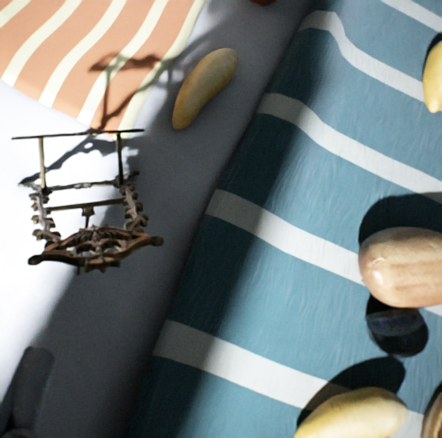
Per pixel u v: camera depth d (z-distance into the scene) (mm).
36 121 464
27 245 423
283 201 500
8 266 412
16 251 418
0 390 379
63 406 389
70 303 418
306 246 505
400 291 447
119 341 420
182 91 495
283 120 521
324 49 559
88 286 427
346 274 509
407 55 657
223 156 516
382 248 461
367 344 489
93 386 401
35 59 482
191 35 557
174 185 487
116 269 440
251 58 574
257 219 482
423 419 479
